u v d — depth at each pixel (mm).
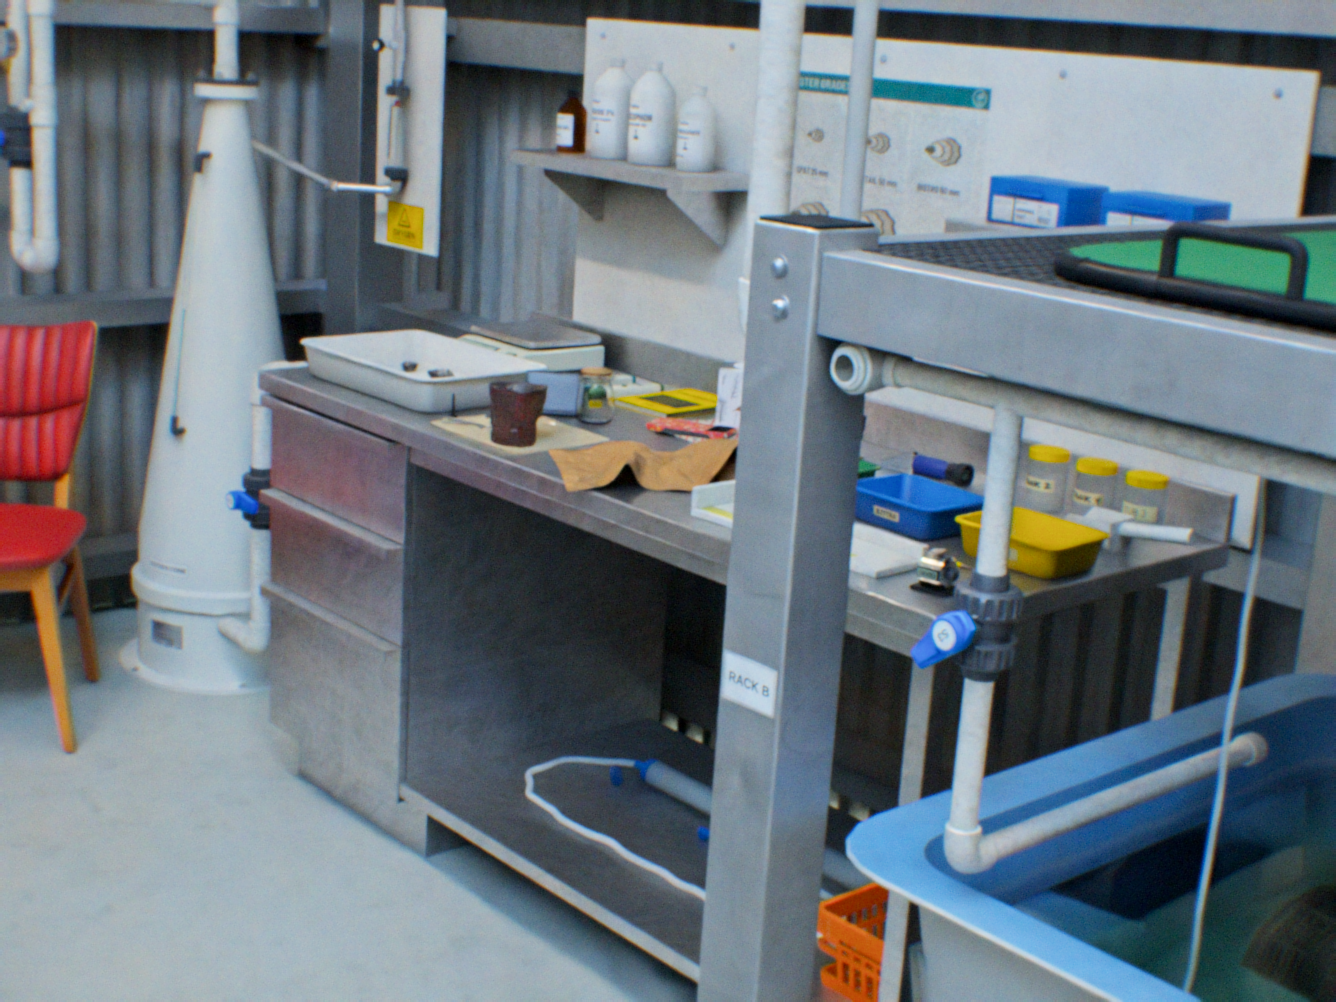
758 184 1861
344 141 4693
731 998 1959
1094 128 3102
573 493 3009
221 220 4339
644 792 3617
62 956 3225
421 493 3467
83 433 4870
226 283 4357
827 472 1813
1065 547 2616
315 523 3647
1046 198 3005
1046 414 1612
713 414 3594
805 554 1820
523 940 3386
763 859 1893
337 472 3617
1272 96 2848
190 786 3943
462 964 3288
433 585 3536
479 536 3581
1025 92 3199
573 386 3496
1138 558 2784
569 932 3426
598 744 3838
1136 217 2882
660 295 3986
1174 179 2998
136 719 4281
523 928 3430
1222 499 2884
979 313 1604
